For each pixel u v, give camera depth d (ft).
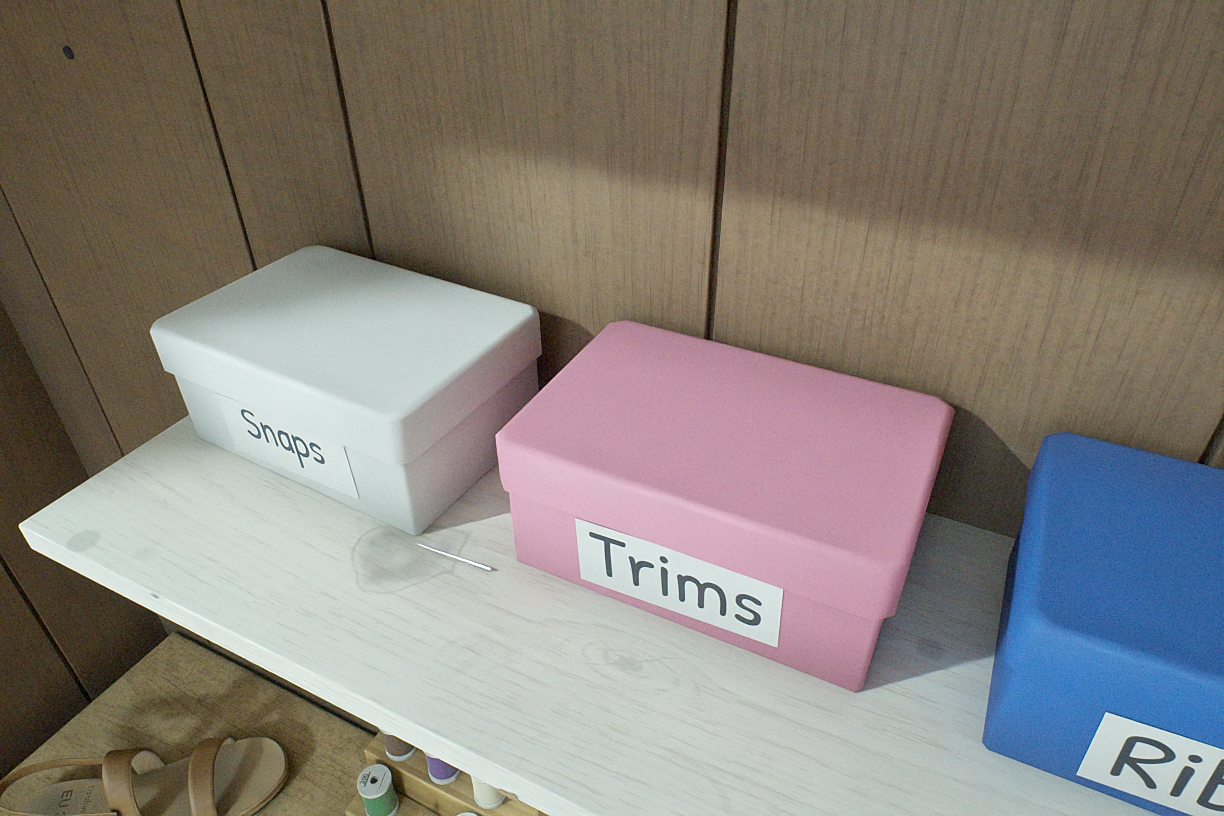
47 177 1.886
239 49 1.411
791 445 1.045
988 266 1.030
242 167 1.566
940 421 1.080
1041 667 0.833
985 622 1.096
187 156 1.622
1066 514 0.939
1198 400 1.000
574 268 1.330
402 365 1.203
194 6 1.406
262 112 1.465
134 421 2.337
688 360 1.207
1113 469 1.002
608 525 1.036
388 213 1.454
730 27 1.029
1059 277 0.999
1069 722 0.871
